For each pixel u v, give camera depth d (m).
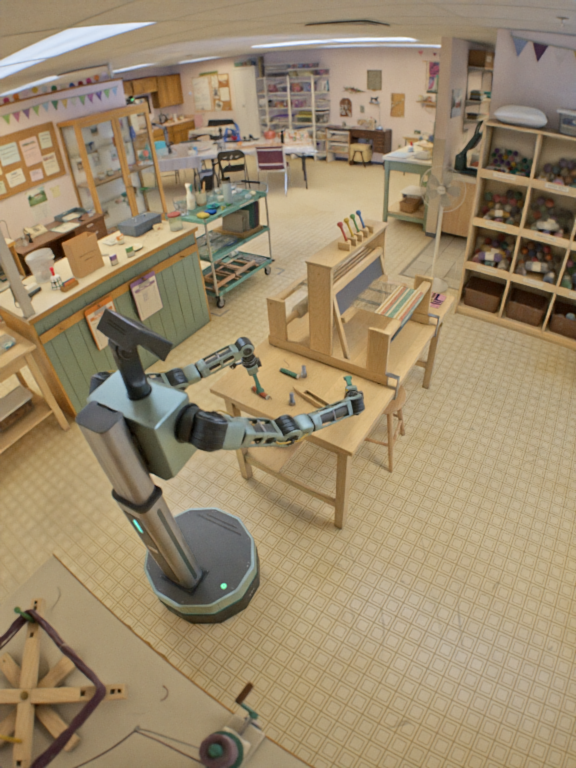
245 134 8.913
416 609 1.793
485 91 5.151
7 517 2.260
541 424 2.593
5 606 1.053
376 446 2.571
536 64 2.360
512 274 3.124
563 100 2.405
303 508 2.272
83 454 2.638
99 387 1.245
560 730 1.287
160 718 0.845
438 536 2.074
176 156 6.409
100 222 4.256
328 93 7.630
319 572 1.981
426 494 2.279
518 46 2.345
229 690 1.566
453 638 1.667
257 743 0.791
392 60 6.572
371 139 7.782
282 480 2.222
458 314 3.636
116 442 1.087
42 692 0.824
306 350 2.078
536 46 2.277
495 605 1.756
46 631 0.931
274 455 2.279
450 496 2.253
